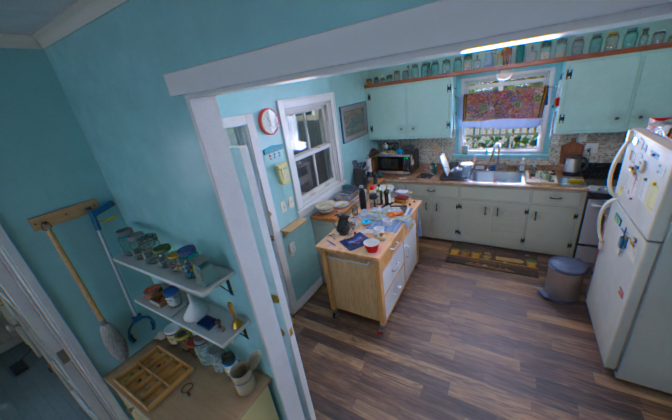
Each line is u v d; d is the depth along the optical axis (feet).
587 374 6.967
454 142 13.251
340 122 11.754
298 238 10.058
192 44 2.737
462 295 9.978
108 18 3.218
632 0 1.256
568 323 8.374
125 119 3.907
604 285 7.268
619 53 8.824
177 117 3.309
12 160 4.106
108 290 5.274
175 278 4.058
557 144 11.355
